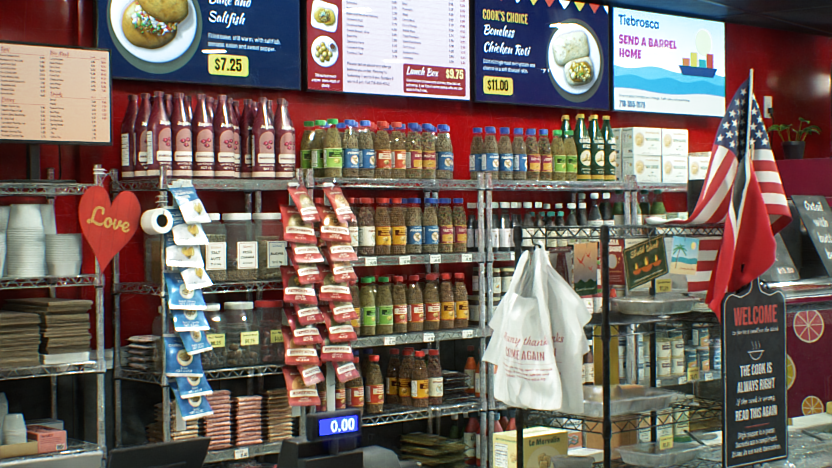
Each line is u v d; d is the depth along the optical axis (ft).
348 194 19.060
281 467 10.642
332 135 17.530
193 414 15.639
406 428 19.753
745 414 13.201
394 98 19.597
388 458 11.020
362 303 17.908
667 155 21.810
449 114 20.284
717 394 24.469
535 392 12.361
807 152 26.274
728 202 13.337
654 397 12.656
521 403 12.469
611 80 22.211
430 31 19.637
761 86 25.310
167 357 15.606
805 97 26.228
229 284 17.734
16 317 14.666
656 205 21.796
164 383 15.791
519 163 19.681
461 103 20.440
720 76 24.020
